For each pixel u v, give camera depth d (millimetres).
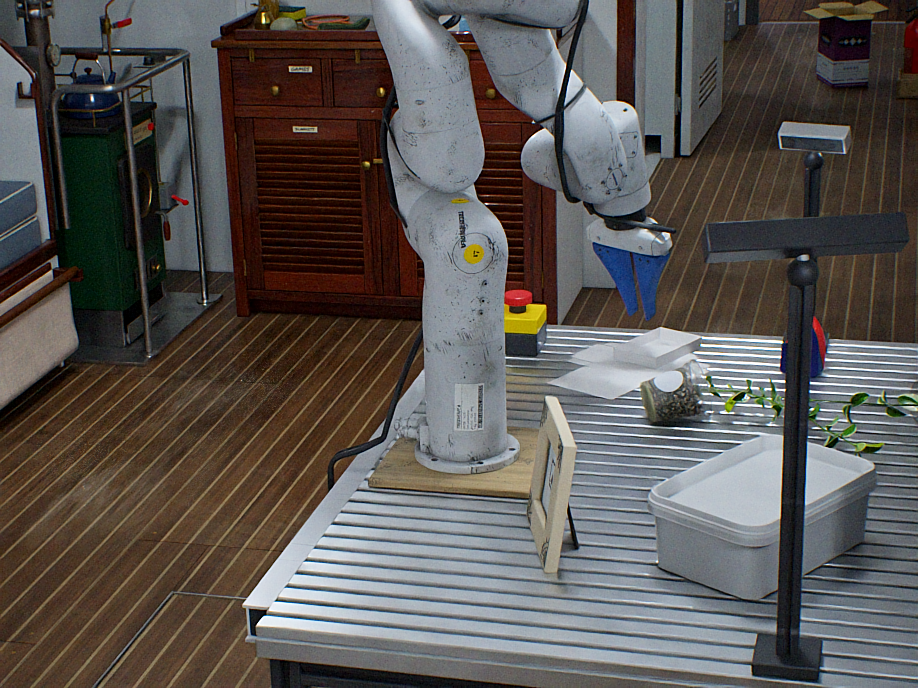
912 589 1837
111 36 5901
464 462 2135
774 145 7467
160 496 4360
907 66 8303
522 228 5302
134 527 4199
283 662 1839
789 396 1608
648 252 2357
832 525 1883
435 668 1772
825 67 8550
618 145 2206
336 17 5629
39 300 4892
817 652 1701
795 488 1641
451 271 2049
